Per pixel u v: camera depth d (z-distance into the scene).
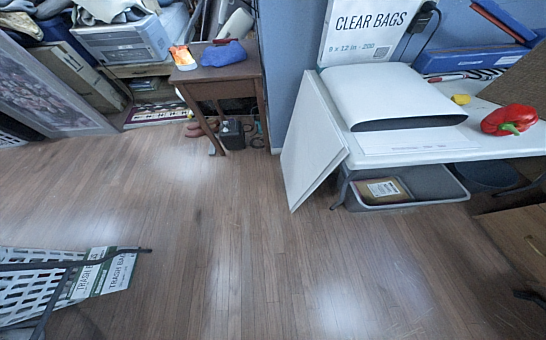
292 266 0.909
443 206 1.064
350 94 0.521
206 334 0.767
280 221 1.054
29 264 0.505
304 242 0.977
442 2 0.577
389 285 0.842
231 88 0.849
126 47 1.469
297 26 0.610
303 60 0.721
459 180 0.905
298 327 0.767
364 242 0.963
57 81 1.164
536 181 0.896
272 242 0.984
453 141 0.457
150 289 0.877
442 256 0.905
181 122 1.676
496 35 0.685
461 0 0.576
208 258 0.950
